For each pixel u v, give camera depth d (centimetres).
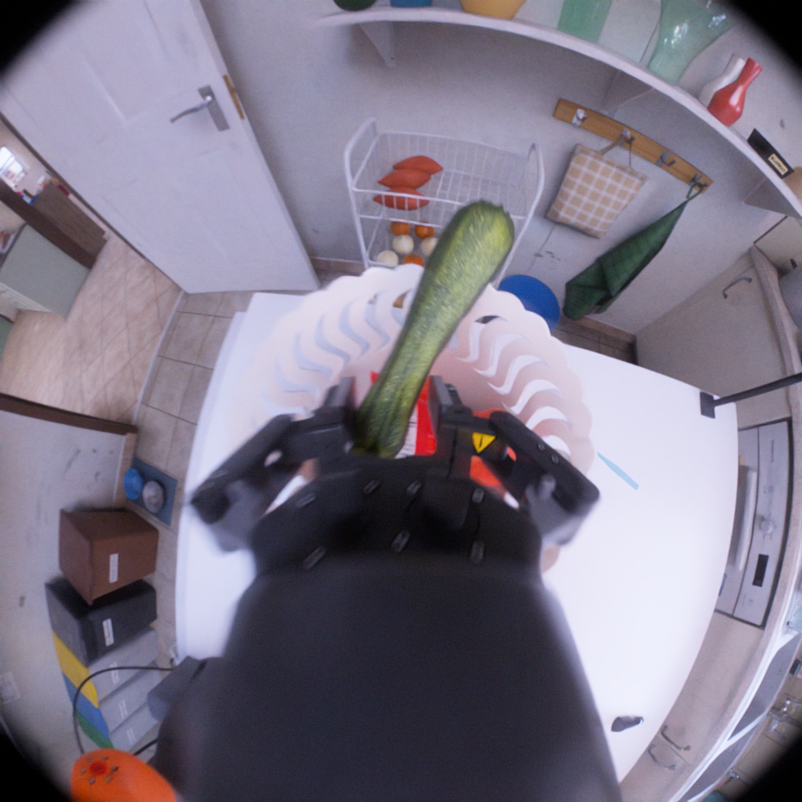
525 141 54.0
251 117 55.0
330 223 105.7
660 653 33.3
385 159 71.3
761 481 39.4
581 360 48.7
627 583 38.8
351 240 115.1
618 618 37.1
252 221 87.6
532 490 8.8
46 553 55.6
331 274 138.3
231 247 101.7
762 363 43.8
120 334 136.9
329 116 56.6
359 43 33.7
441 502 6.7
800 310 30.2
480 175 70.2
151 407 124.8
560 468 8.6
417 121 56.1
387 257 85.8
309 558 5.9
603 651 35.5
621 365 48.4
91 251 152.0
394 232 91.6
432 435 29.2
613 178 49.8
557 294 115.6
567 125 44.5
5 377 139.5
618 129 38.1
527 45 27.6
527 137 52.6
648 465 43.8
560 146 51.5
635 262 69.0
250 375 22.9
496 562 5.9
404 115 54.7
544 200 71.6
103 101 22.2
